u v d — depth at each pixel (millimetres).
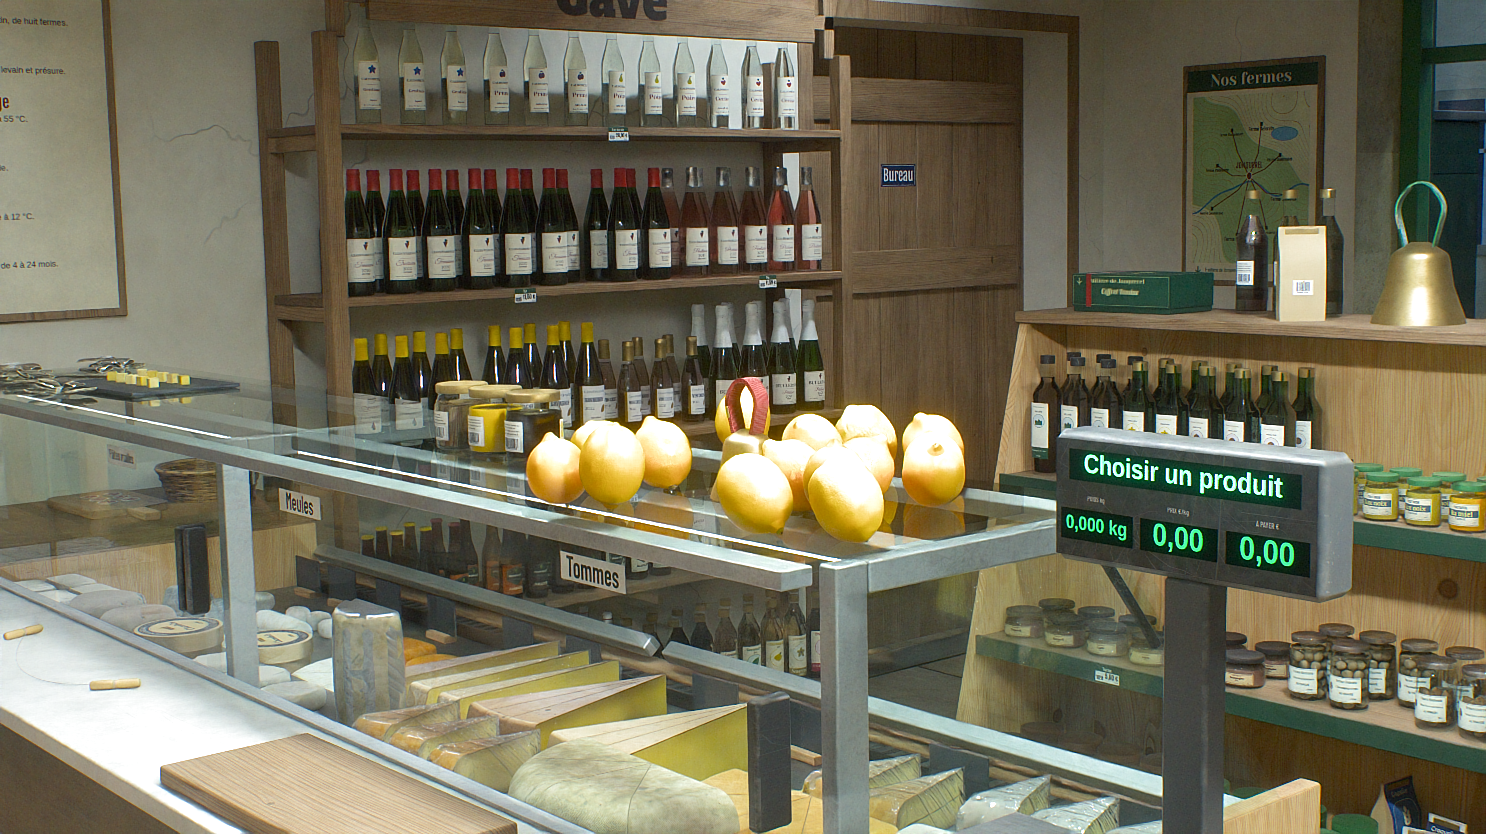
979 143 6416
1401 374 3610
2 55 4008
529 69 4602
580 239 5068
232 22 4363
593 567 1819
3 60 4011
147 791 2062
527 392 2185
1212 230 6157
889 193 6151
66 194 4124
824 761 1607
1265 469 1373
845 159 5214
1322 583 1349
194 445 2486
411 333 4747
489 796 2003
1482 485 3322
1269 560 1377
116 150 4190
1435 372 3554
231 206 4400
